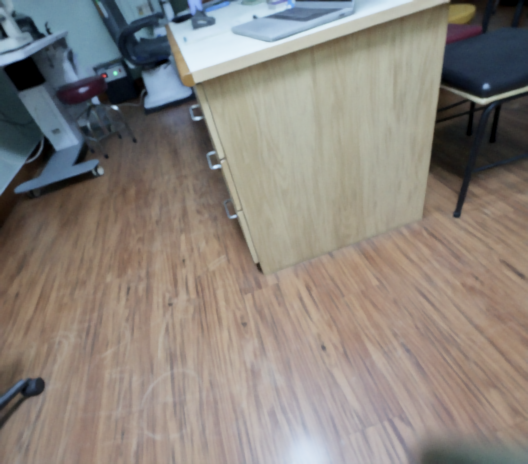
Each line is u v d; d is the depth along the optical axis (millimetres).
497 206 1230
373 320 998
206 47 925
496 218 1188
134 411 958
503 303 944
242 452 814
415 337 929
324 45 802
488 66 997
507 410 752
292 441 806
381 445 758
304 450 786
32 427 996
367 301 1053
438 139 1667
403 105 954
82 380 1080
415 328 949
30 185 2211
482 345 871
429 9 812
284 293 1155
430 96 958
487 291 983
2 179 2270
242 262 1323
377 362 901
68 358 1162
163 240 1564
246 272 1276
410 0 764
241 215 1048
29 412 1037
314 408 851
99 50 3794
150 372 1043
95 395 1027
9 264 1725
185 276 1340
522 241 1088
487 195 1286
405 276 1091
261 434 834
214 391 947
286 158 963
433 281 1052
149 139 2659
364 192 1116
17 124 2697
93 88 2296
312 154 976
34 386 1053
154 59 2915
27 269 1649
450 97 1984
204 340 1086
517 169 1359
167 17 3391
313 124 919
